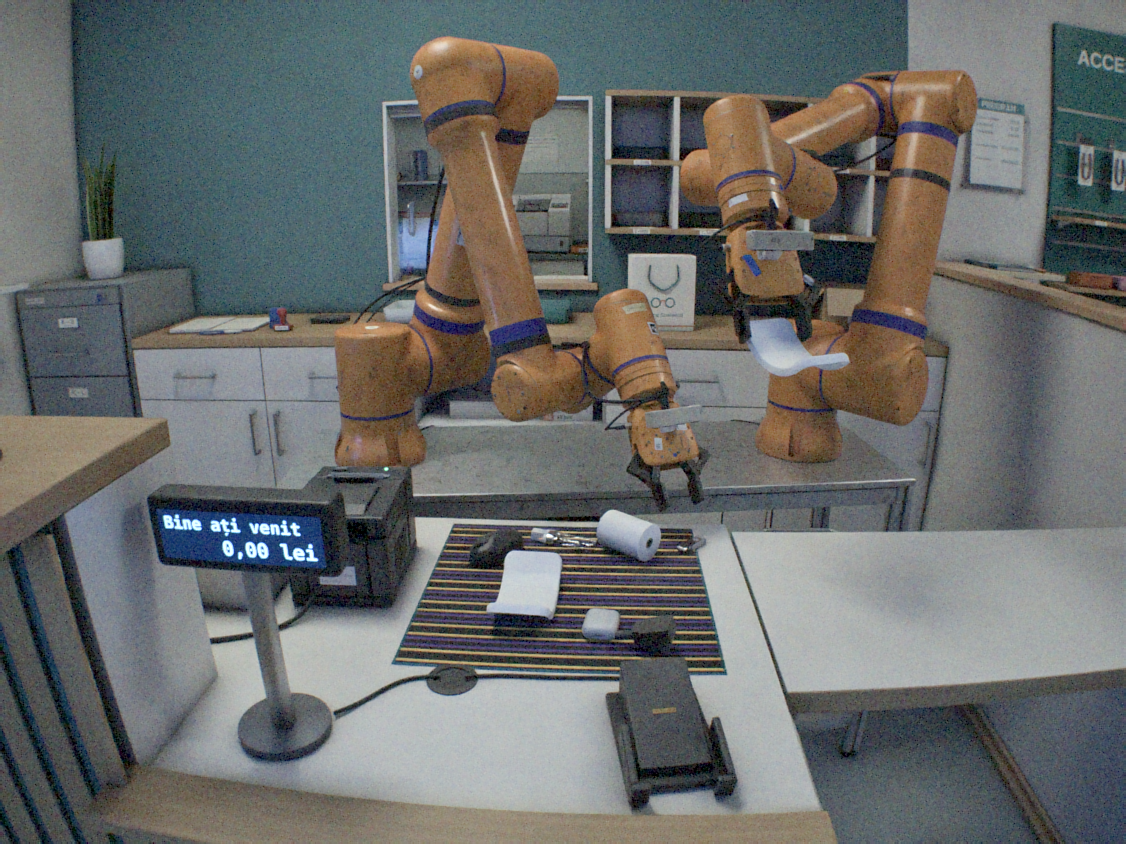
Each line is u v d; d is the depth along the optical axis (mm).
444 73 1153
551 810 629
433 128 1176
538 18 2211
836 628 903
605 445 1646
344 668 834
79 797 615
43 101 2190
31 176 2187
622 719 737
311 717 729
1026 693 772
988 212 2286
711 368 2071
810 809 614
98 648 591
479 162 1176
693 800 636
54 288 2141
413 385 1509
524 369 1181
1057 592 946
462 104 1156
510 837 577
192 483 2292
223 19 2253
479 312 1539
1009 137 2175
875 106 1367
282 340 2125
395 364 1457
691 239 2397
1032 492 1541
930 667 808
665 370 1197
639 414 1179
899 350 1344
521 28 2224
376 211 2434
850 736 1629
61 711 586
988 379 1768
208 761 668
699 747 673
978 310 1817
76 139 2402
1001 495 1689
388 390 1460
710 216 2259
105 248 2260
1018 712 1511
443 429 1760
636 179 2341
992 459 1742
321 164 2395
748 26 2172
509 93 1249
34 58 2104
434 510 1390
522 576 1006
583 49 2234
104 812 564
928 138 1315
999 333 1705
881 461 1532
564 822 593
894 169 1373
